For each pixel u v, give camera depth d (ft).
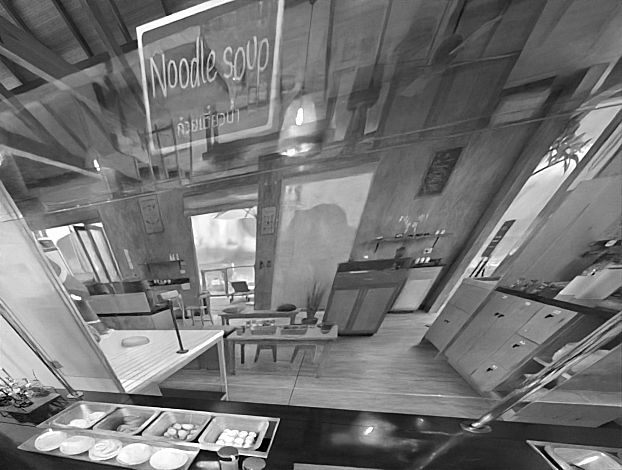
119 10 8.318
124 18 8.498
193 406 2.255
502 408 1.484
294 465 1.519
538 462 1.394
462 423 1.719
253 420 1.978
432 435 1.658
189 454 1.688
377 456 1.534
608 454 1.383
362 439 1.681
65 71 7.541
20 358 2.857
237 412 2.105
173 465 1.540
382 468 1.448
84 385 2.957
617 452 1.403
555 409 5.163
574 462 1.493
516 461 1.412
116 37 8.984
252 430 2.081
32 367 2.943
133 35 8.909
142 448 1.661
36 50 6.806
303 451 1.626
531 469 1.357
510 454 1.461
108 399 2.518
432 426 1.739
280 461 1.565
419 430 1.713
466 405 6.558
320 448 1.638
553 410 5.193
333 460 1.535
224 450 1.300
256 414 2.055
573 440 1.516
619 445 1.452
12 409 2.481
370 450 1.584
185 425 2.044
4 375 3.279
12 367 3.054
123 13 8.382
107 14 8.424
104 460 1.706
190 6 8.149
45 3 8.246
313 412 2.012
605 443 1.474
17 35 6.391
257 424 2.002
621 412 4.871
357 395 7.458
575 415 5.166
